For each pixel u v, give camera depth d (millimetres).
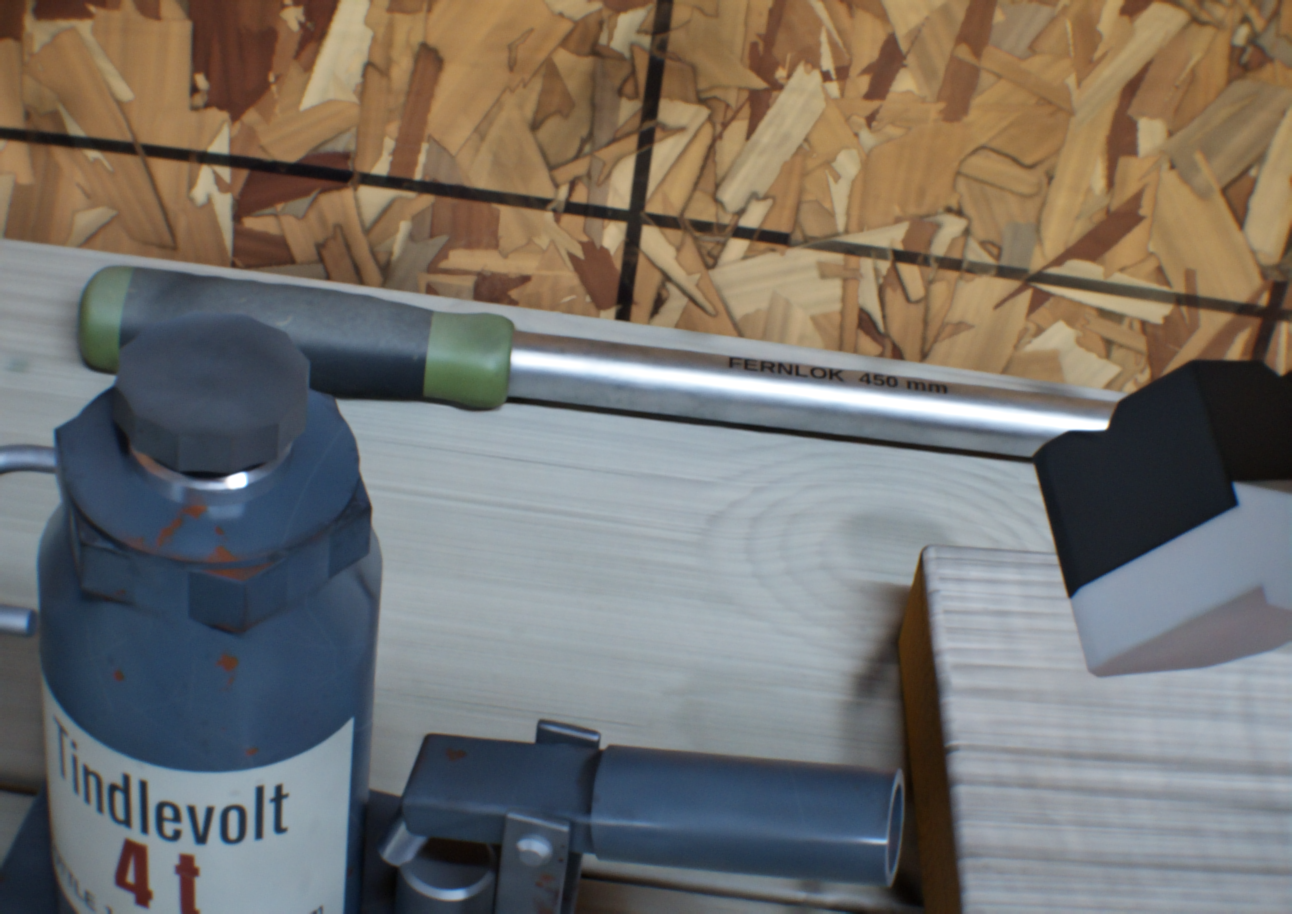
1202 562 163
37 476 780
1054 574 737
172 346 543
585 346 816
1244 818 677
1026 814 671
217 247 885
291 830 580
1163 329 876
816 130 838
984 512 814
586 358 813
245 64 838
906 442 834
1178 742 695
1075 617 173
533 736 727
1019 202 849
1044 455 174
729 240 867
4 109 855
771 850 570
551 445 815
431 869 609
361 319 809
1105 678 710
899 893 700
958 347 887
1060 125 830
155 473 537
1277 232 848
